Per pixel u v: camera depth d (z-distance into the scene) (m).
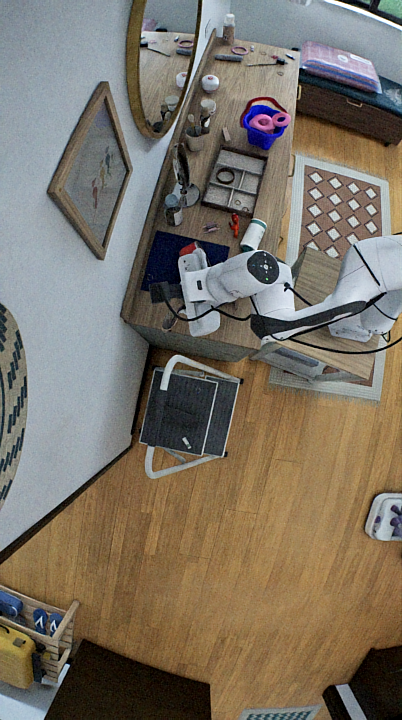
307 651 1.867
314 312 0.725
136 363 1.703
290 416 2.017
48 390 0.719
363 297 0.672
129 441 1.952
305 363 1.855
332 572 1.928
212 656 1.875
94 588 1.929
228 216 1.287
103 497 1.983
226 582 1.932
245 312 1.257
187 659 1.873
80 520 1.970
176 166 1.026
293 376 2.033
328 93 1.805
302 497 1.976
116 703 1.345
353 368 1.293
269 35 1.781
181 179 1.060
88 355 0.951
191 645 1.886
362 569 1.925
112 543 1.958
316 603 1.908
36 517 0.732
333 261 1.327
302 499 1.975
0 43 0.243
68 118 0.484
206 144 1.316
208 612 1.912
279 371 2.036
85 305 0.844
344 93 1.755
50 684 1.496
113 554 1.952
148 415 1.520
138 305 1.261
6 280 0.471
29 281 0.542
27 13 0.247
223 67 1.361
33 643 1.369
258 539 1.957
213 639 1.891
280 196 1.294
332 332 1.294
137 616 1.910
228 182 1.278
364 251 0.640
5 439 0.502
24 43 0.282
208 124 1.309
